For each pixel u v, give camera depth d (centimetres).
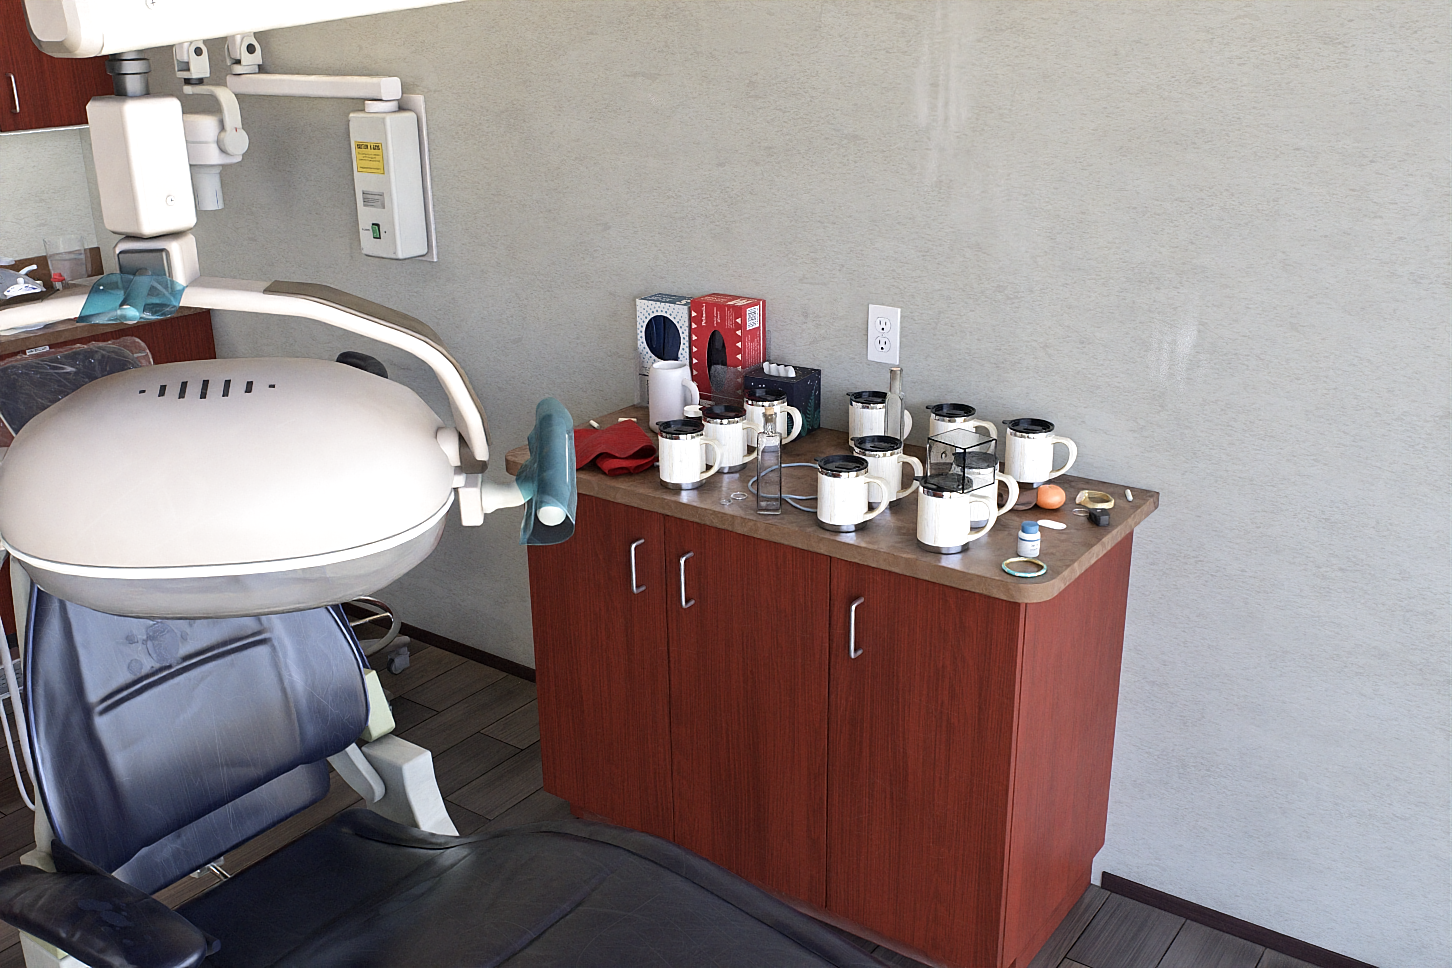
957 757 227.8
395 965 152.7
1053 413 254.3
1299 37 211.8
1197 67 222.1
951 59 246.6
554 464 75.2
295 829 300.4
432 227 337.1
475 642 374.3
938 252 259.0
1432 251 209.2
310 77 336.2
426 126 329.5
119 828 178.3
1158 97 227.1
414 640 388.7
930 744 230.3
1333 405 224.3
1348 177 213.3
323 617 203.3
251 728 195.0
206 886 281.2
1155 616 253.6
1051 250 245.6
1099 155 235.7
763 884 274.9
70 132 417.6
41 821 179.4
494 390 341.8
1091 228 240.1
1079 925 265.7
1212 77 221.1
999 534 228.1
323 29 341.9
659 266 299.7
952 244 256.8
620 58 290.1
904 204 260.4
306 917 179.4
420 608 384.6
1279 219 221.2
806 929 161.4
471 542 363.5
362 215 335.3
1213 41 219.5
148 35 59.0
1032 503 238.7
